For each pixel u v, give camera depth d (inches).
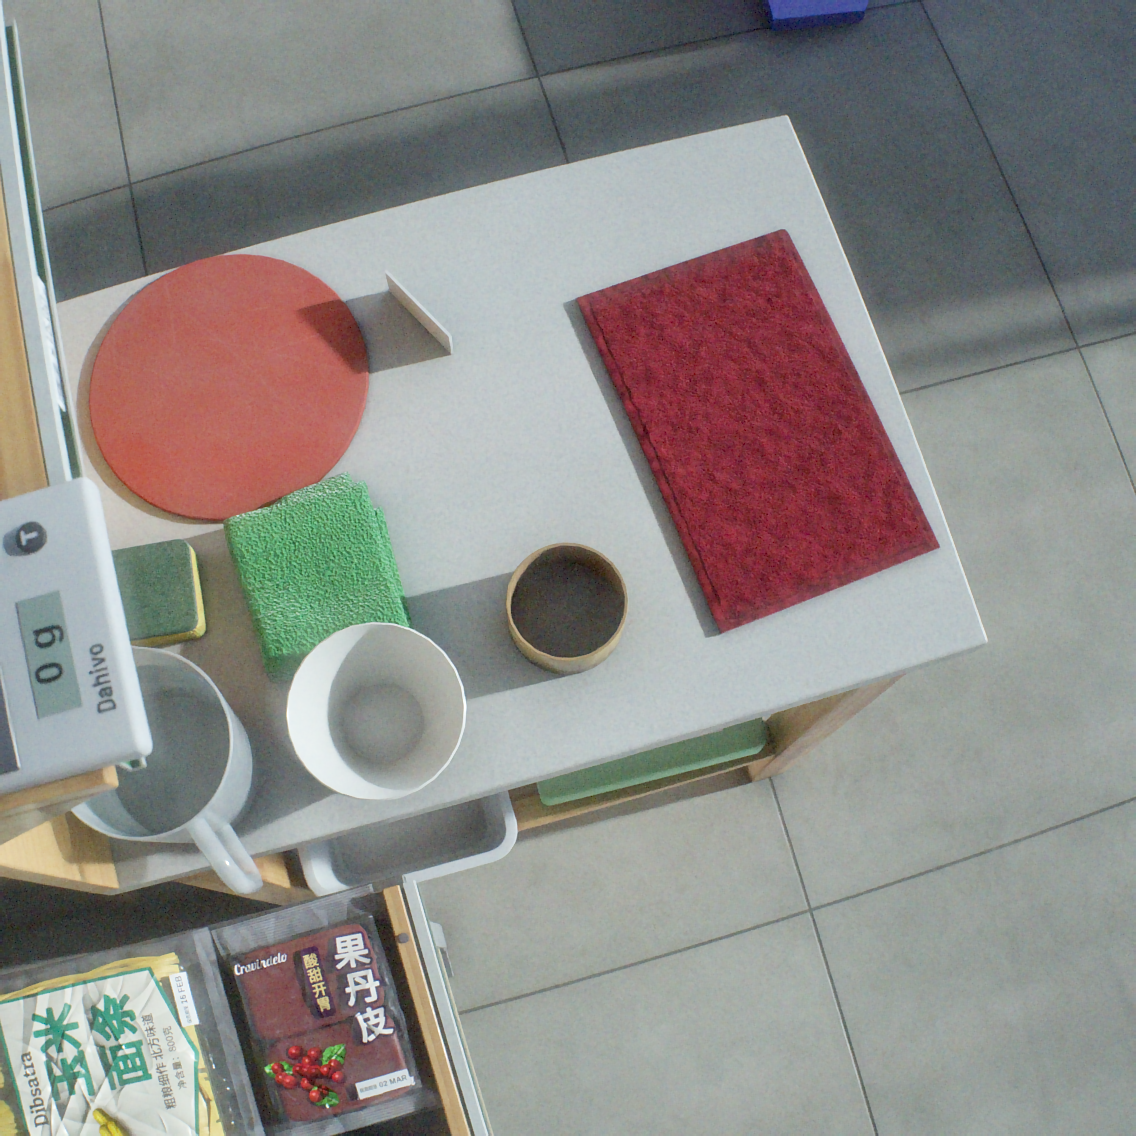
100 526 24.24
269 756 38.71
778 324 41.77
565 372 41.53
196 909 68.28
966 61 80.65
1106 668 71.47
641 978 67.61
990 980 67.51
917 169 78.66
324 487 40.16
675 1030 66.98
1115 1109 65.75
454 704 37.27
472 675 39.30
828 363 41.48
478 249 42.52
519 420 41.15
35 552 23.93
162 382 41.22
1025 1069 66.35
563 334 41.83
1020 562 72.87
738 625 39.51
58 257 77.08
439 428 41.08
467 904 68.48
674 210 42.89
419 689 38.61
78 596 23.76
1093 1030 66.80
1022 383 75.39
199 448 40.71
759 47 80.64
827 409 41.11
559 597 39.86
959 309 76.45
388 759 38.52
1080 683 71.27
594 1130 65.74
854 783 70.00
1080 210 78.17
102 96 79.78
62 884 34.15
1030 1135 65.50
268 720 38.96
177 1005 40.89
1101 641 71.82
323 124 79.15
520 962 67.79
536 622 39.68
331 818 38.30
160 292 41.95
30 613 23.67
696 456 40.73
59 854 33.19
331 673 37.97
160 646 39.45
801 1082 66.32
